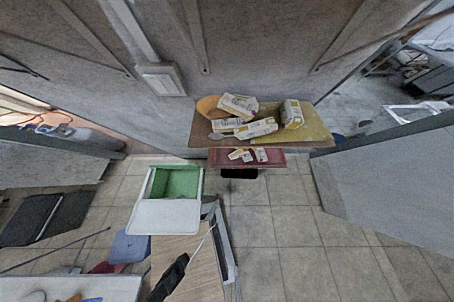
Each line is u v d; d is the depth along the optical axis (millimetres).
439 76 1914
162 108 411
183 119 489
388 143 768
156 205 652
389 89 2323
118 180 1416
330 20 183
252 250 1082
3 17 177
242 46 218
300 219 1207
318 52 229
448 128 558
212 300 491
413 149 660
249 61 246
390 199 738
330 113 1988
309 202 1288
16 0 160
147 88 319
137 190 1356
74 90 325
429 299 929
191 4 162
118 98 358
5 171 772
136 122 513
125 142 1696
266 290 955
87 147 1147
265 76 283
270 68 262
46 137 890
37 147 902
